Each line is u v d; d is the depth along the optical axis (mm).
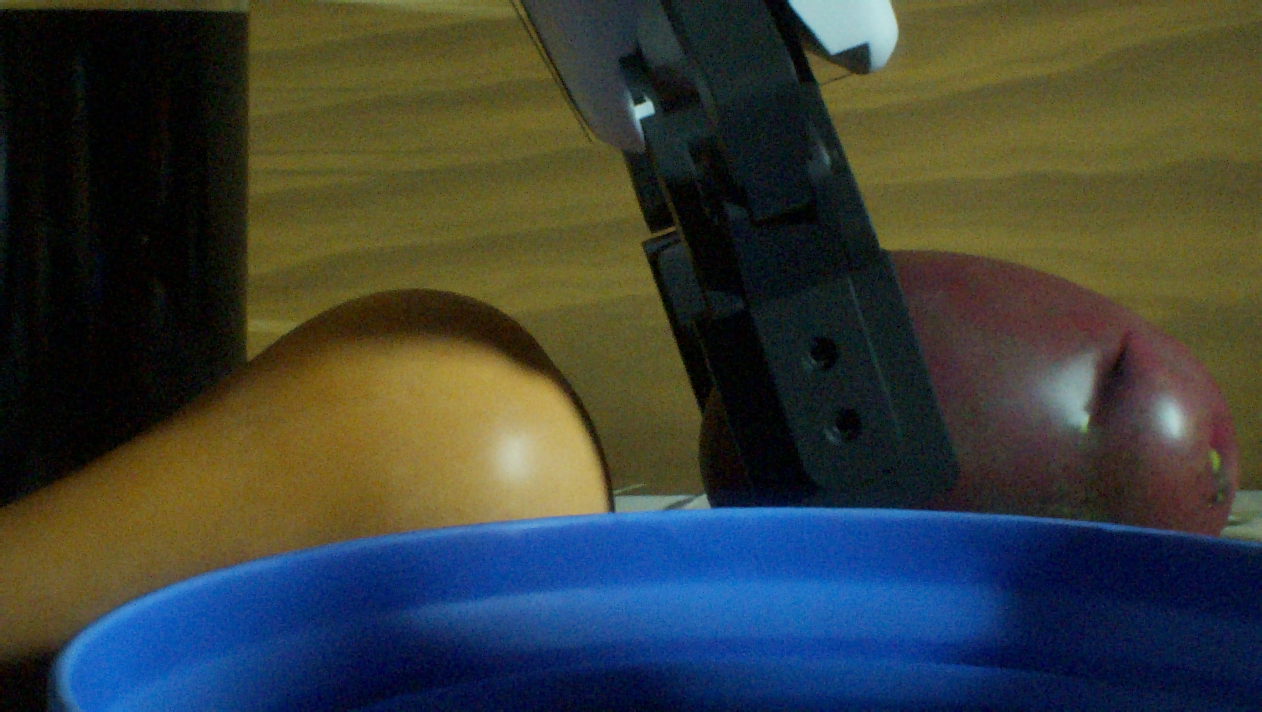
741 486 424
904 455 399
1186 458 409
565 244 600
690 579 389
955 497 407
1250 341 611
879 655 386
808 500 399
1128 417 407
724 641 386
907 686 379
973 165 602
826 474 391
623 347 603
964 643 383
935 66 599
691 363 471
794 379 388
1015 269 426
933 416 398
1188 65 602
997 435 405
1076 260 607
